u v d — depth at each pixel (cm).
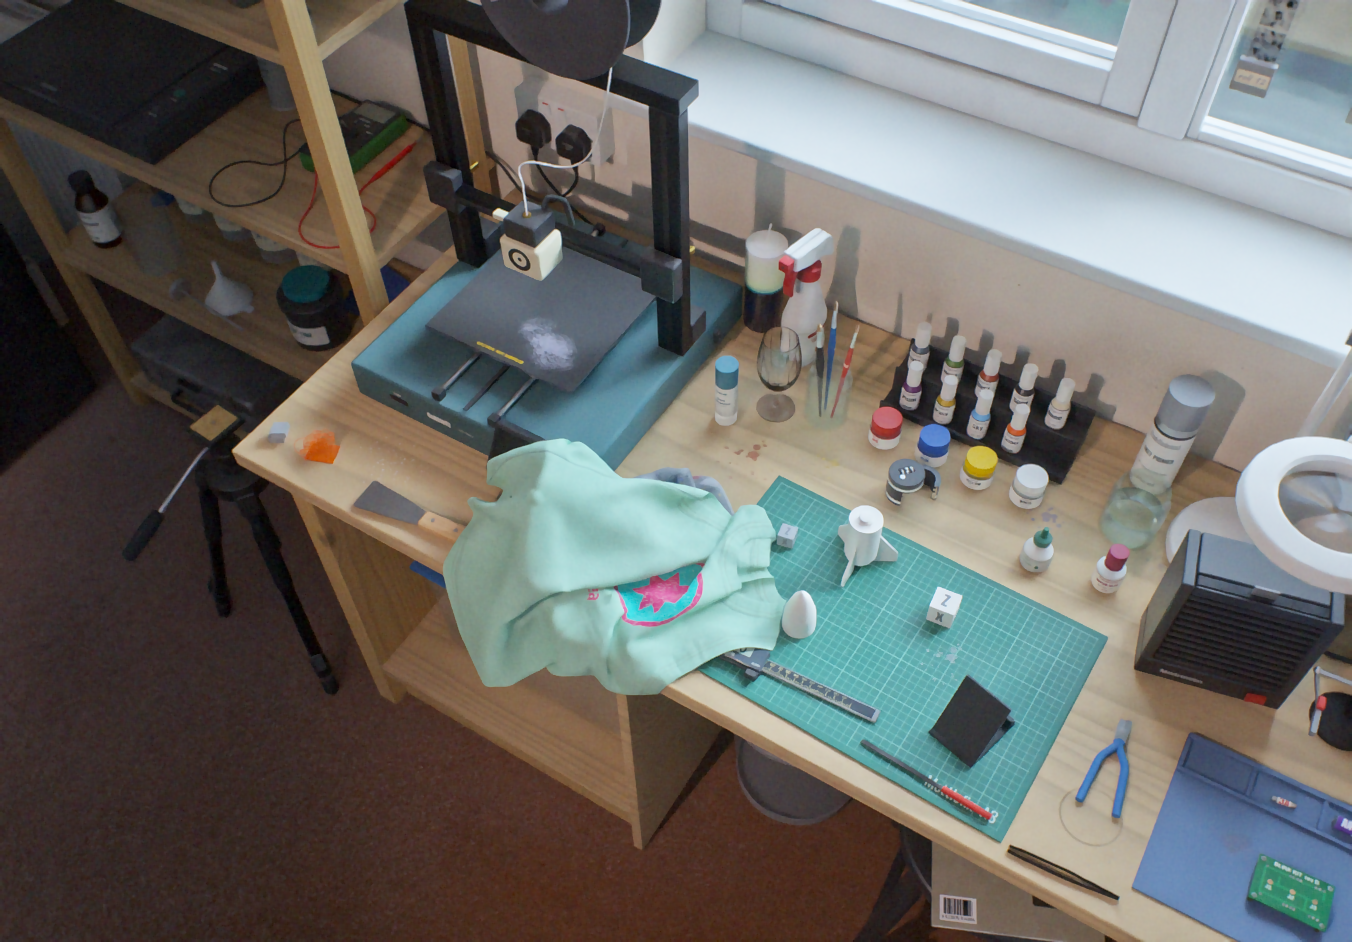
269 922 200.8
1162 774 133.1
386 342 165.0
